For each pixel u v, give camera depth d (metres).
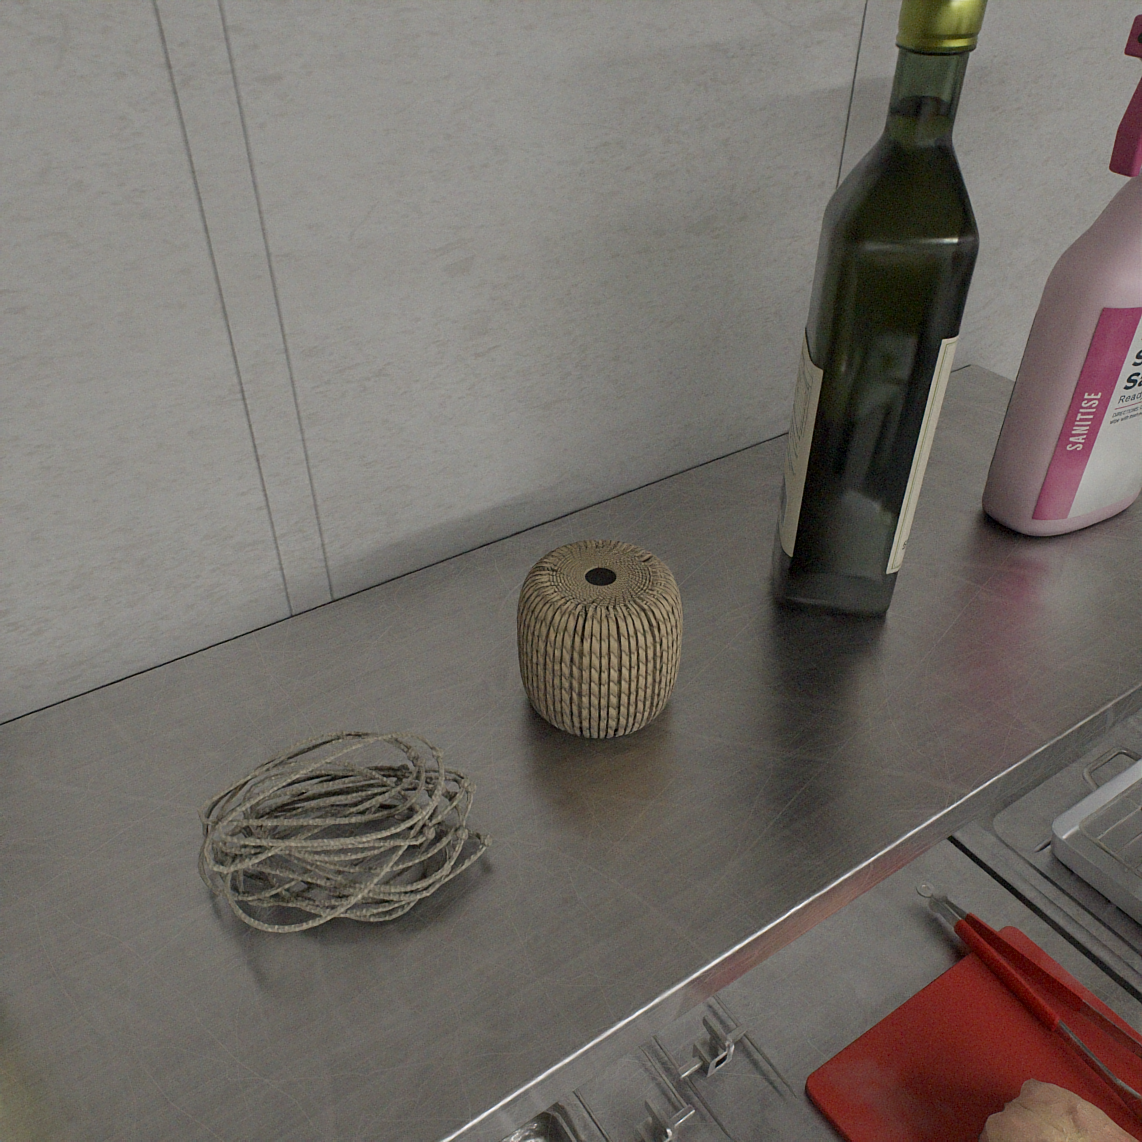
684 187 0.537
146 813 0.429
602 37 0.467
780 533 0.527
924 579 0.559
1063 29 0.642
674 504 0.620
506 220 0.487
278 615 0.531
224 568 0.498
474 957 0.375
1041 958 1.024
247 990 0.365
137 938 0.382
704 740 0.463
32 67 0.353
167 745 0.460
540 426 0.566
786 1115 0.912
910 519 0.494
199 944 0.380
